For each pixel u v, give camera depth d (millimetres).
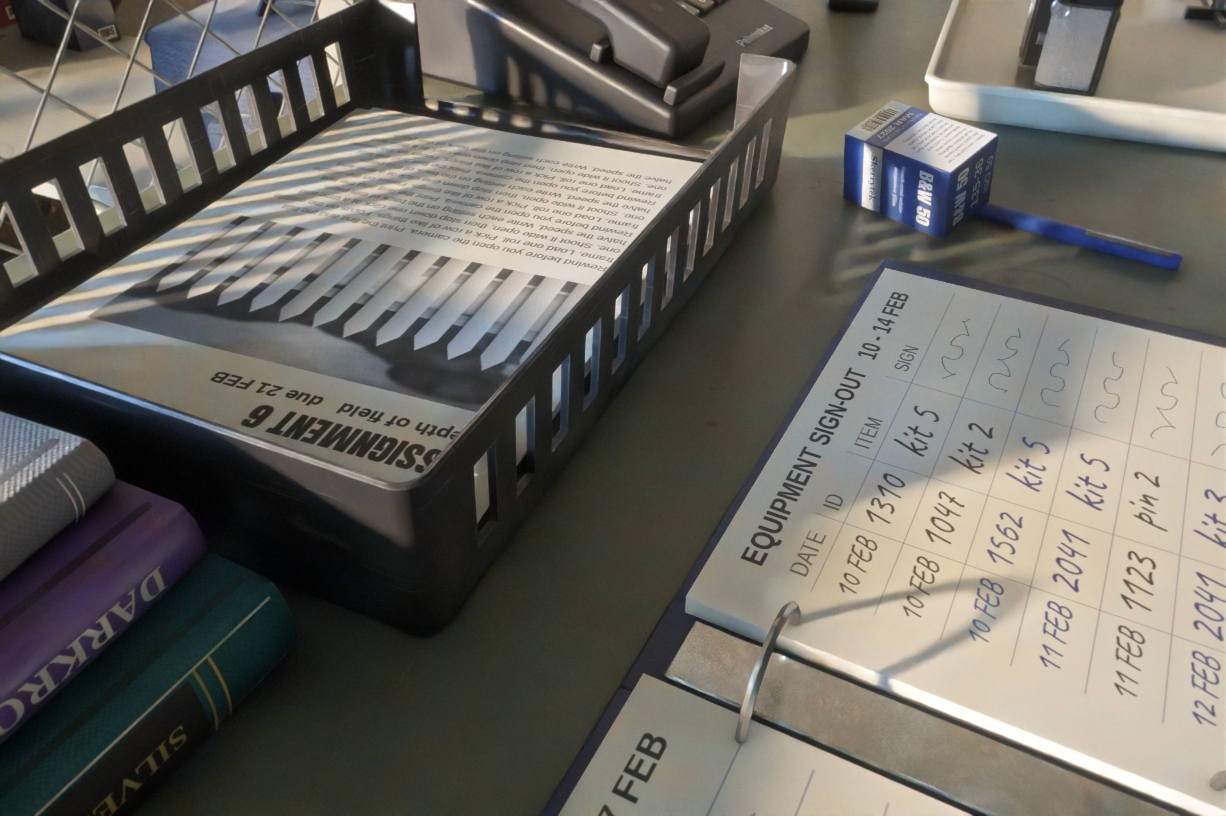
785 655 288
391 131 553
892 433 356
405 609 286
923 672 275
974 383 380
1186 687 272
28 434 261
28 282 421
